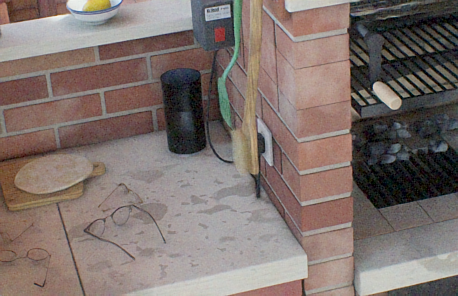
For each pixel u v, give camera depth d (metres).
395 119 3.106
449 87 3.142
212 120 2.995
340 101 2.291
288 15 2.188
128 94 2.897
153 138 2.931
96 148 2.904
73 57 2.814
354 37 2.276
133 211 2.603
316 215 2.396
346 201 2.402
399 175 2.867
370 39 2.190
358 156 2.931
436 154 2.910
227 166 2.765
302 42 2.210
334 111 2.298
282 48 2.289
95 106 2.885
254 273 2.371
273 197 2.586
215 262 2.387
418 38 3.047
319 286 2.479
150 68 2.886
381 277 2.475
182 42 2.876
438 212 2.655
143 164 2.807
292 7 2.158
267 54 2.412
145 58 2.868
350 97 2.293
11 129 2.849
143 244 2.472
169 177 2.737
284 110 2.359
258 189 2.576
